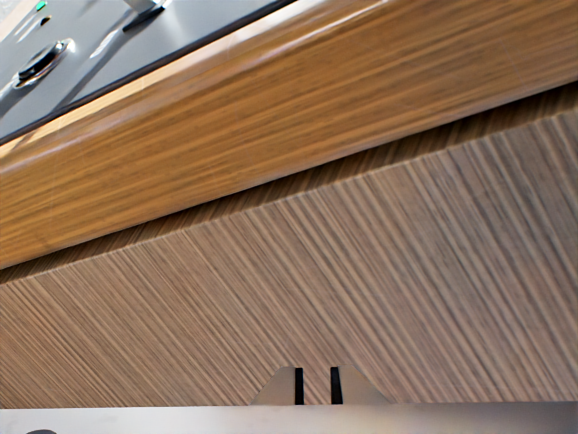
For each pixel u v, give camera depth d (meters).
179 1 0.305
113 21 0.350
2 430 0.157
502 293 0.244
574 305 0.237
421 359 0.277
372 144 0.227
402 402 0.296
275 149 0.241
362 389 0.217
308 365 0.303
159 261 0.295
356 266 0.260
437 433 0.141
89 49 0.340
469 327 0.259
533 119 0.204
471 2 0.189
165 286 0.304
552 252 0.227
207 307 0.303
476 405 0.151
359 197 0.241
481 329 0.257
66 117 0.281
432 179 0.226
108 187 0.279
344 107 0.222
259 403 0.213
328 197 0.245
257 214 0.261
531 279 0.237
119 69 0.288
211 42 0.255
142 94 0.250
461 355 0.268
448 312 0.258
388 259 0.252
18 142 0.297
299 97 0.225
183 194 0.268
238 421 0.152
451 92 0.207
